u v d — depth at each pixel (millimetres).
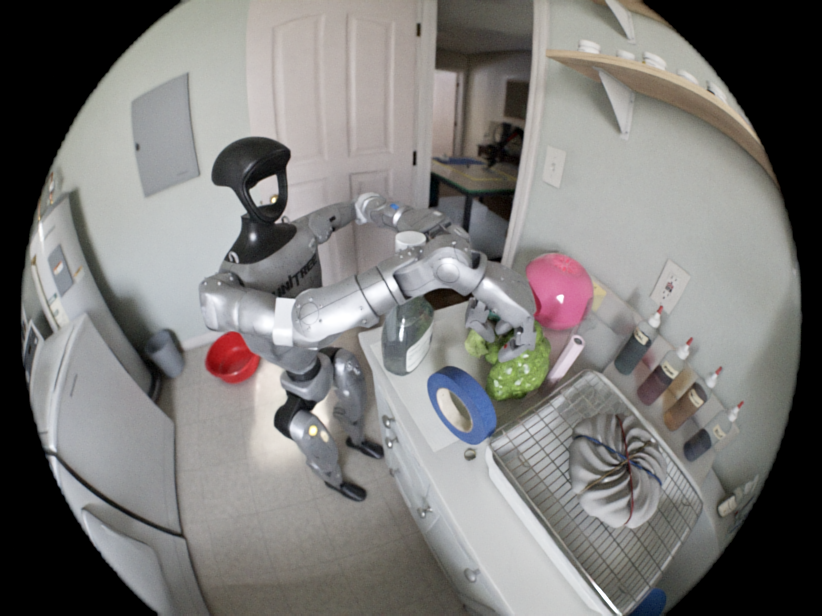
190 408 1339
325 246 1535
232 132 1062
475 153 4331
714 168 258
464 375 386
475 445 435
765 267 197
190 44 564
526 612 215
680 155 328
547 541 250
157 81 605
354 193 1416
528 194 803
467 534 324
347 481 1161
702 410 388
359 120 1159
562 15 355
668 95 236
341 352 830
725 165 225
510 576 267
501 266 363
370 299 340
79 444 370
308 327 336
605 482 262
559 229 745
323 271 1630
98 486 376
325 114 1070
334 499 1088
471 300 394
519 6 1112
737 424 283
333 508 1054
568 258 632
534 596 234
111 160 706
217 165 327
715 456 335
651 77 205
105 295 1101
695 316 410
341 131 1160
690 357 434
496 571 276
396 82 1083
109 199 831
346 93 1039
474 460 415
